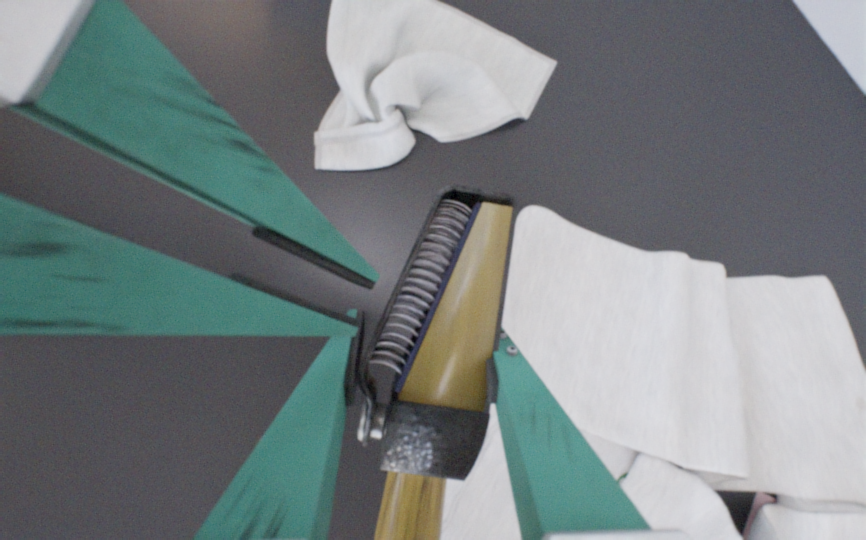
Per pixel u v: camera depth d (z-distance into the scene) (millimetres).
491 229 126
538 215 407
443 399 119
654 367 390
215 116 77
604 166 439
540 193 430
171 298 77
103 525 359
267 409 381
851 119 467
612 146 443
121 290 71
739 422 379
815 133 461
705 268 407
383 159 413
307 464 88
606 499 82
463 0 459
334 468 98
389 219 416
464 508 375
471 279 123
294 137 423
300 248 98
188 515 364
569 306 405
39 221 62
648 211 434
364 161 415
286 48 437
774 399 397
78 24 60
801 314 412
